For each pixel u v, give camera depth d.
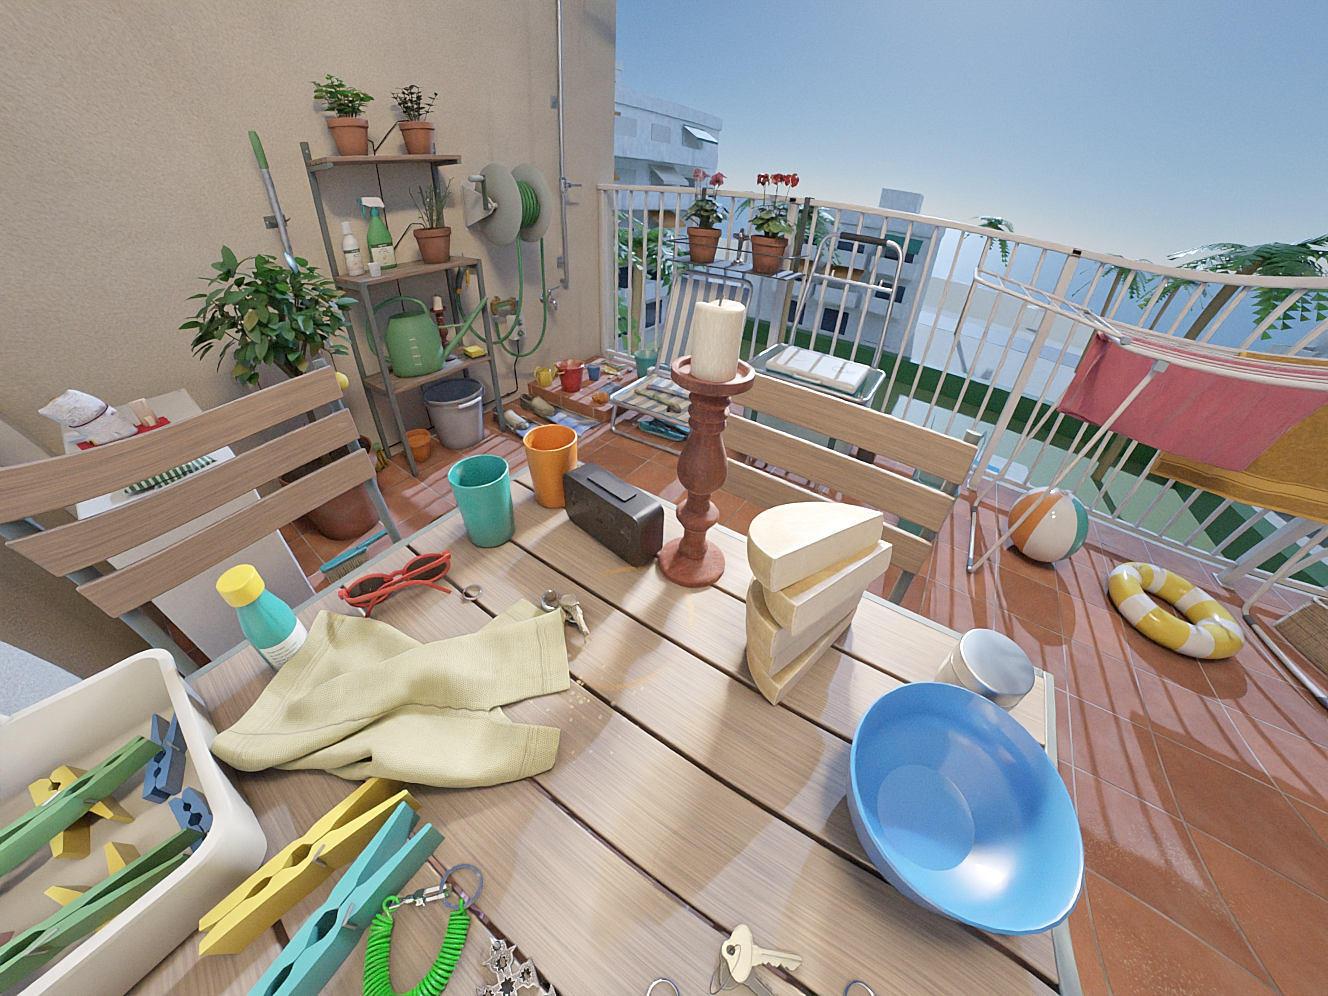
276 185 1.187
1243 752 0.977
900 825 0.281
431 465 1.907
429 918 0.226
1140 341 1.049
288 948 0.190
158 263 1.031
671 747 0.340
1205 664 1.196
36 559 0.431
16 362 0.916
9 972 0.188
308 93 1.153
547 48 1.742
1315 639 1.230
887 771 0.313
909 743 0.323
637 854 0.270
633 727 0.345
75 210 0.907
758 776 0.317
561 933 0.228
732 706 0.364
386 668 0.341
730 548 0.524
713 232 1.952
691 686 0.378
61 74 0.859
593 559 0.497
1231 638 1.161
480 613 0.426
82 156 0.894
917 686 0.313
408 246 1.657
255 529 0.627
